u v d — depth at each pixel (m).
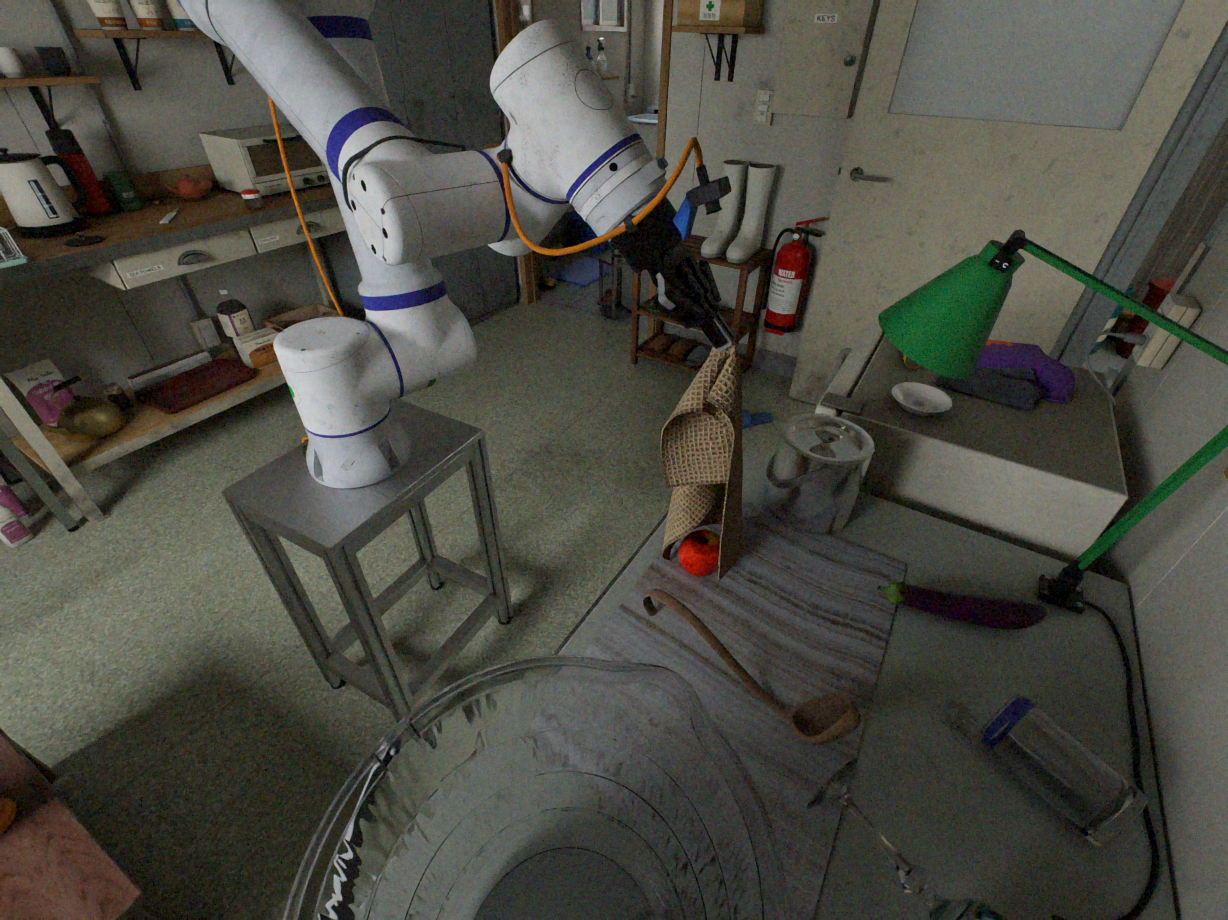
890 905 0.559
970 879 0.577
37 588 1.723
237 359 2.498
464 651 1.579
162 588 1.733
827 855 0.590
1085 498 0.916
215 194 2.251
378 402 1.061
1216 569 0.708
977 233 1.995
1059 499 0.938
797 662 0.770
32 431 1.737
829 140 2.239
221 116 2.294
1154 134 1.657
